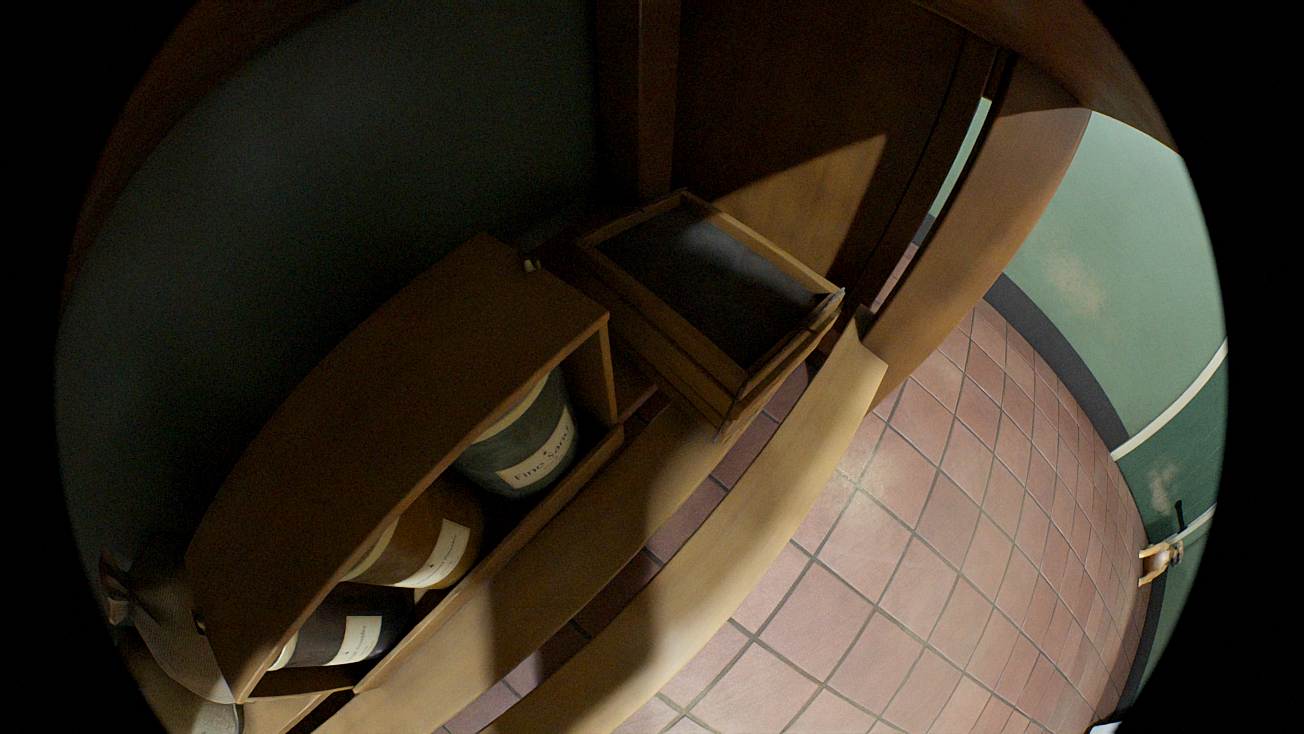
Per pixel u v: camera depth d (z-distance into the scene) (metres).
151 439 0.154
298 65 0.146
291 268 0.299
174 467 0.201
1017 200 0.184
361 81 0.225
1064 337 0.604
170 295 0.147
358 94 0.235
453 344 0.203
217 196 0.158
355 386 0.188
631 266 0.382
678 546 0.516
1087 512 0.439
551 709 0.250
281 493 0.148
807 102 0.396
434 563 0.228
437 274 0.235
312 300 0.350
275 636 0.101
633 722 0.374
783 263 0.377
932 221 0.827
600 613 0.464
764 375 0.308
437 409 0.181
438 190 0.416
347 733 0.185
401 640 0.238
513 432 0.223
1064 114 0.081
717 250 0.399
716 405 0.352
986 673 0.323
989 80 0.174
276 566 0.125
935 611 0.424
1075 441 0.560
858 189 0.443
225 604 0.098
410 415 0.179
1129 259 0.258
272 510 0.142
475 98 0.356
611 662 0.279
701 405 0.373
